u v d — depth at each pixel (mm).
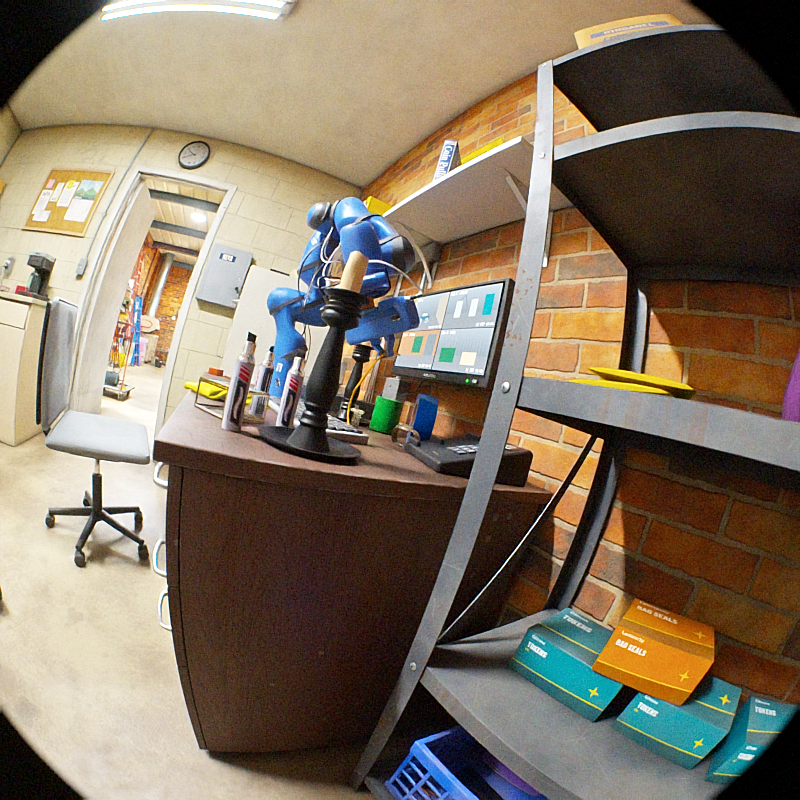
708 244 346
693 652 186
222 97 1251
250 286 1571
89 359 1823
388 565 484
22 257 1051
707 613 303
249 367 455
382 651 512
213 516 348
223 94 1222
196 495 335
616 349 593
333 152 1942
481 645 424
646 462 500
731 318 367
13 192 731
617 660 253
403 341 1154
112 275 1828
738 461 330
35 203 964
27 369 1086
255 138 1772
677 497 430
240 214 2003
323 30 784
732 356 367
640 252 492
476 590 603
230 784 285
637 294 546
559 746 204
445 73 1044
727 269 358
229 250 1961
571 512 615
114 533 1009
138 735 282
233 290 2035
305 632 429
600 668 264
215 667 358
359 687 503
